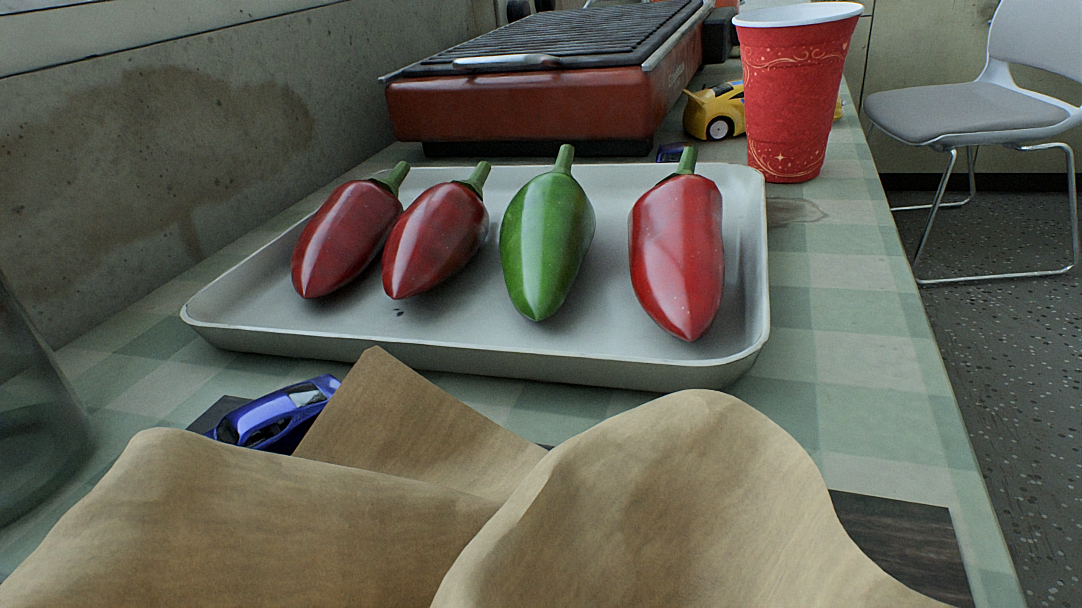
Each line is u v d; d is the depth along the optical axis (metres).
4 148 0.339
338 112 0.600
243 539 0.128
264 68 0.509
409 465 0.229
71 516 0.111
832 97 0.415
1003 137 1.671
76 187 0.376
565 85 0.505
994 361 1.539
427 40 0.745
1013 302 1.740
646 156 0.534
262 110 0.510
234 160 0.486
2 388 0.331
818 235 0.372
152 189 0.423
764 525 0.138
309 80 0.559
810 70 0.399
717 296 0.274
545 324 0.317
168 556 0.115
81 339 0.368
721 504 0.146
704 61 0.717
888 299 0.305
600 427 0.153
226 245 0.485
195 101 0.450
